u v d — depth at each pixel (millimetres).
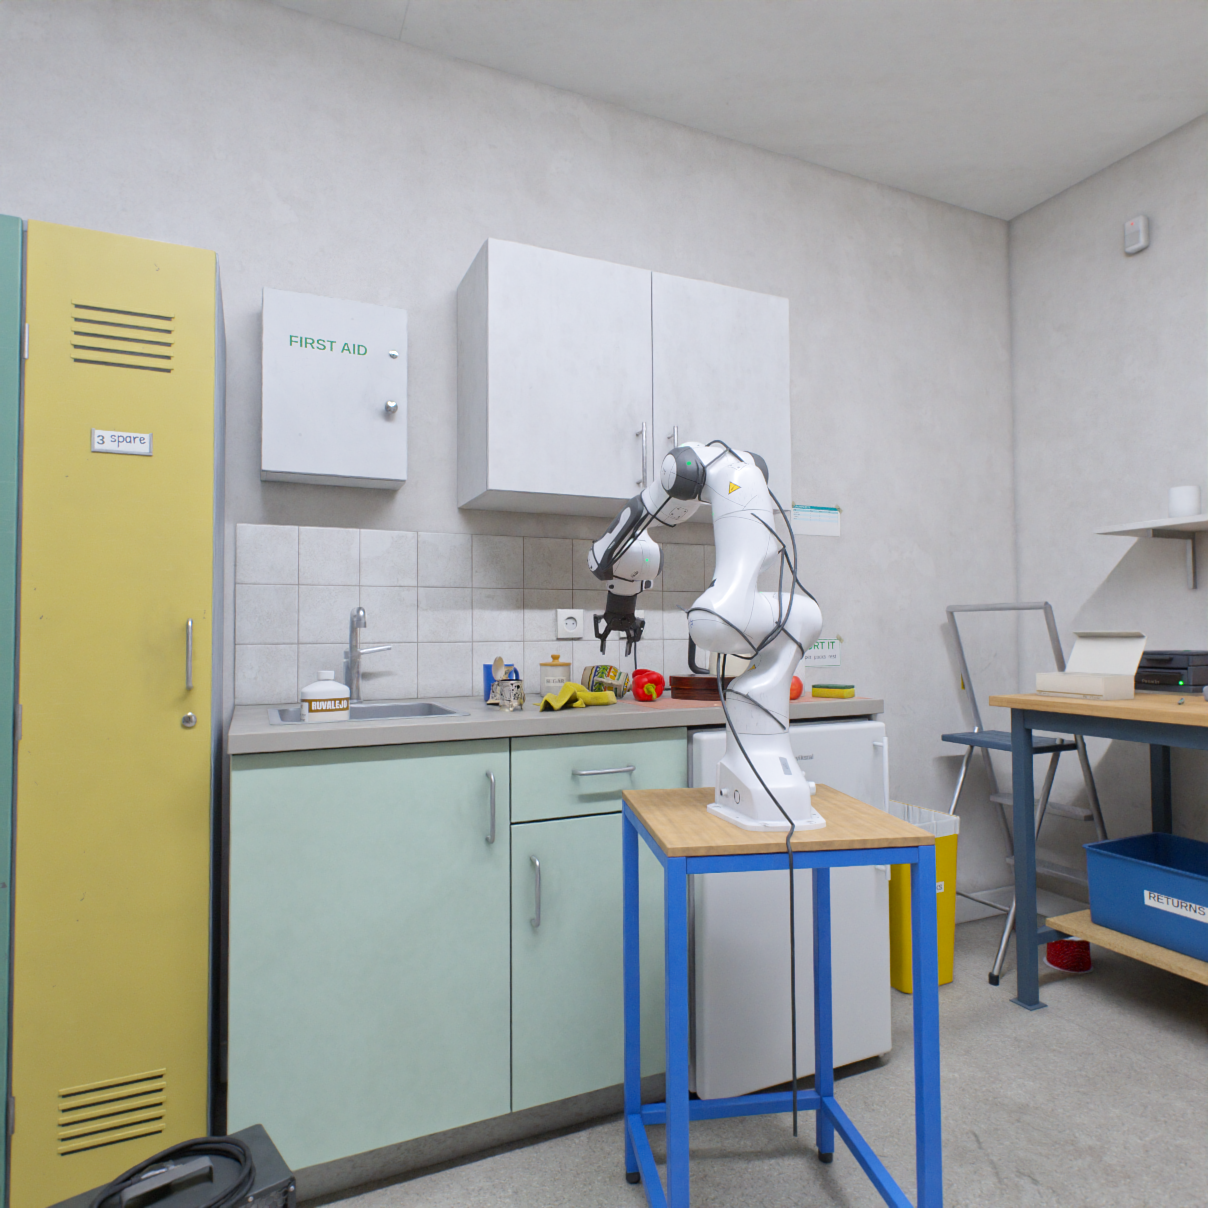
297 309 1876
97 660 1367
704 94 2363
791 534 1450
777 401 2234
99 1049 1349
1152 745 2527
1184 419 2511
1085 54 2209
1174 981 2376
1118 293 2706
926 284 2914
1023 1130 1675
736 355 2182
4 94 1770
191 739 1422
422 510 2123
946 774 2873
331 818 1456
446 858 1541
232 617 1925
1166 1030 2087
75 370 1368
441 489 2146
